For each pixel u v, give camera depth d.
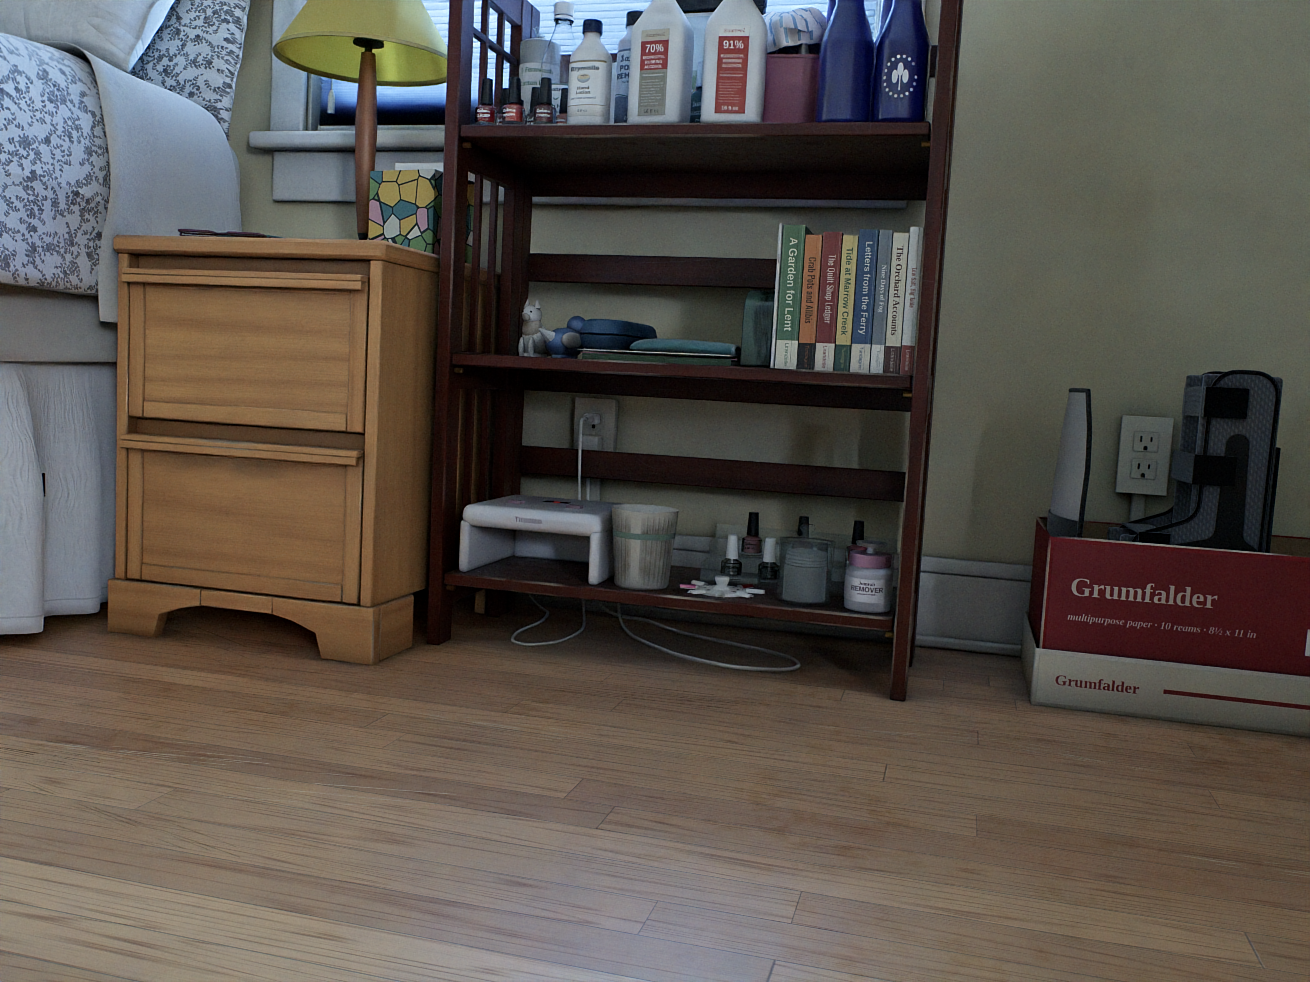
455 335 1.600
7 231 1.404
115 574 1.601
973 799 1.116
